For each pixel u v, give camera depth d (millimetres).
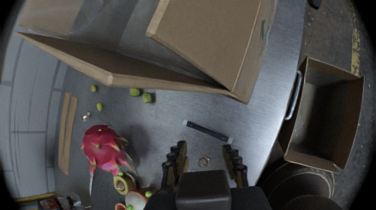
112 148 372
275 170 892
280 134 883
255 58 239
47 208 351
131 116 462
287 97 310
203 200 89
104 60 81
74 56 62
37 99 566
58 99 670
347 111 540
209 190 96
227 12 91
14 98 456
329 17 843
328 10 841
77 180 576
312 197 503
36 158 599
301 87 584
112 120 493
